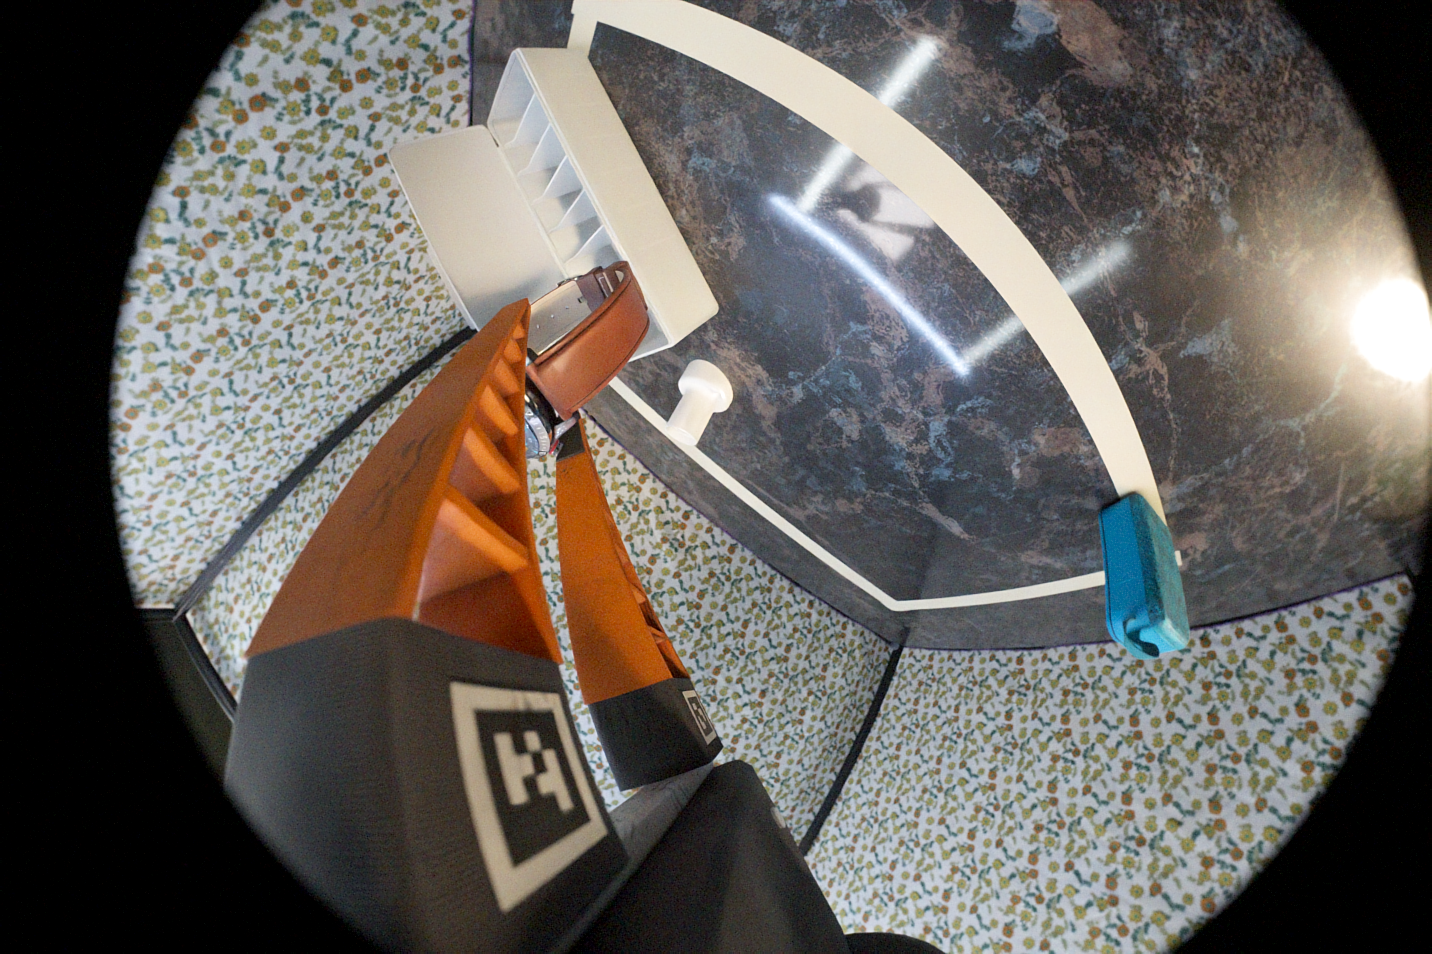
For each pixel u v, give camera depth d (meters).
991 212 0.156
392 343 0.393
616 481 0.646
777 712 0.573
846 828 0.401
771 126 0.179
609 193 0.213
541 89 0.146
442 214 0.174
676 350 0.391
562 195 0.265
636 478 0.674
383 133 0.162
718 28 0.133
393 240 0.281
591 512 0.090
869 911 0.203
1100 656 0.343
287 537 0.214
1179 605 0.130
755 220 0.238
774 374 0.342
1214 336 0.104
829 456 0.385
